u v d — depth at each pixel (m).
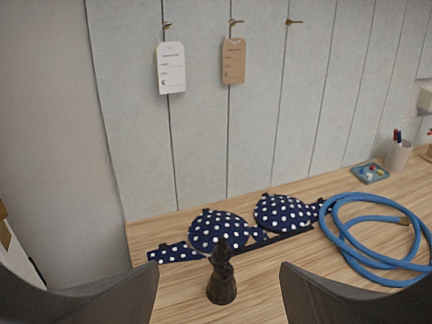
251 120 0.611
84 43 0.430
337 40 0.592
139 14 0.427
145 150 0.551
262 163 0.684
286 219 0.607
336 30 0.578
